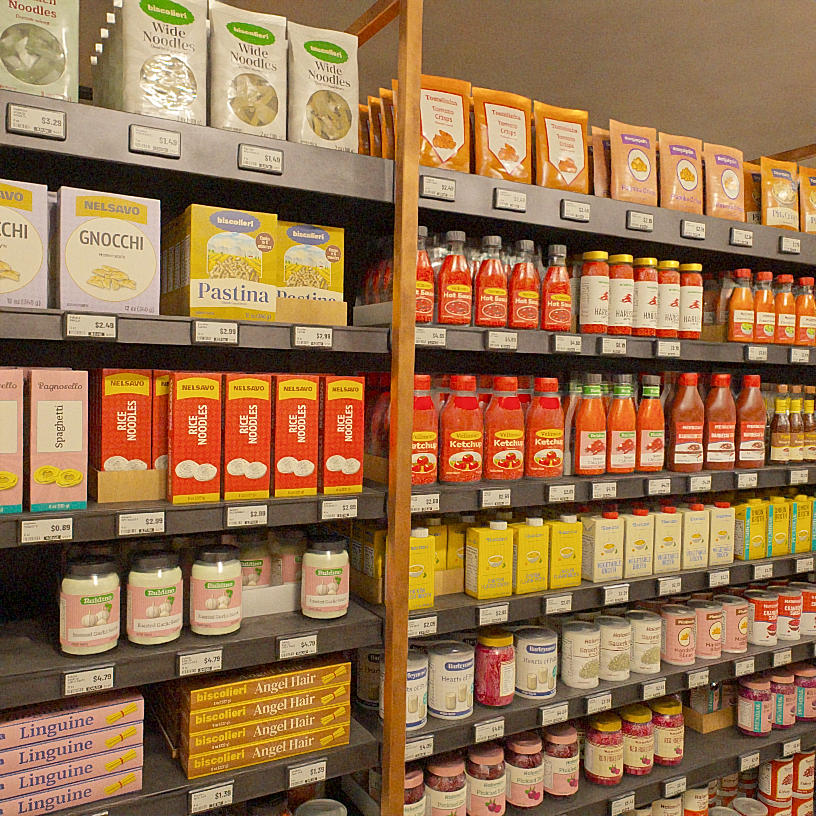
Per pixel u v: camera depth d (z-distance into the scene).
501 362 1.888
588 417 1.511
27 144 0.988
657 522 1.613
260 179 1.140
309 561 1.254
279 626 1.227
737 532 1.766
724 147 1.713
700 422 1.663
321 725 1.249
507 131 1.396
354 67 1.247
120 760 1.102
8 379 1.010
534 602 1.437
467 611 1.363
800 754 1.904
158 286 1.100
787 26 2.053
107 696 1.120
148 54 1.082
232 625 1.176
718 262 1.946
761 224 1.775
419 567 1.329
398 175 1.207
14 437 1.016
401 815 1.238
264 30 1.182
